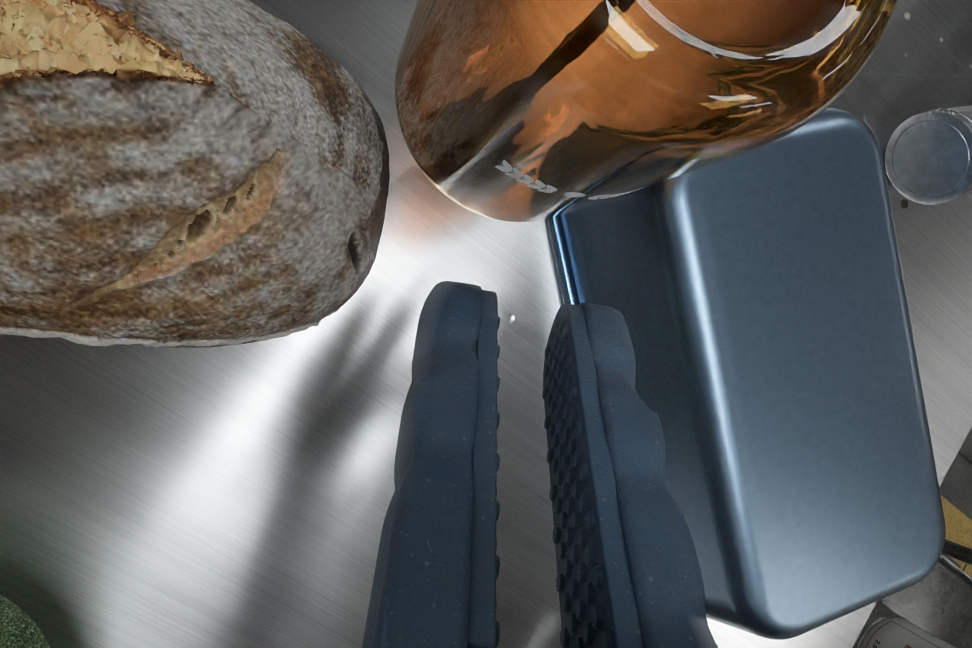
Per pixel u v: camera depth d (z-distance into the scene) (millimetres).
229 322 207
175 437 251
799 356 242
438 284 124
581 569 88
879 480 253
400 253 274
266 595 261
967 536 1427
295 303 215
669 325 239
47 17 148
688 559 83
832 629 341
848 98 337
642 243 242
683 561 82
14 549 236
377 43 269
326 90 205
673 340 239
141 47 153
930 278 355
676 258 230
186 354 251
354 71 267
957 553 990
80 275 177
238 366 257
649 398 260
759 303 236
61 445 240
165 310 194
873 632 1128
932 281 355
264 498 260
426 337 114
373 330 271
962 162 307
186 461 252
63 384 240
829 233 245
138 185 167
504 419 288
